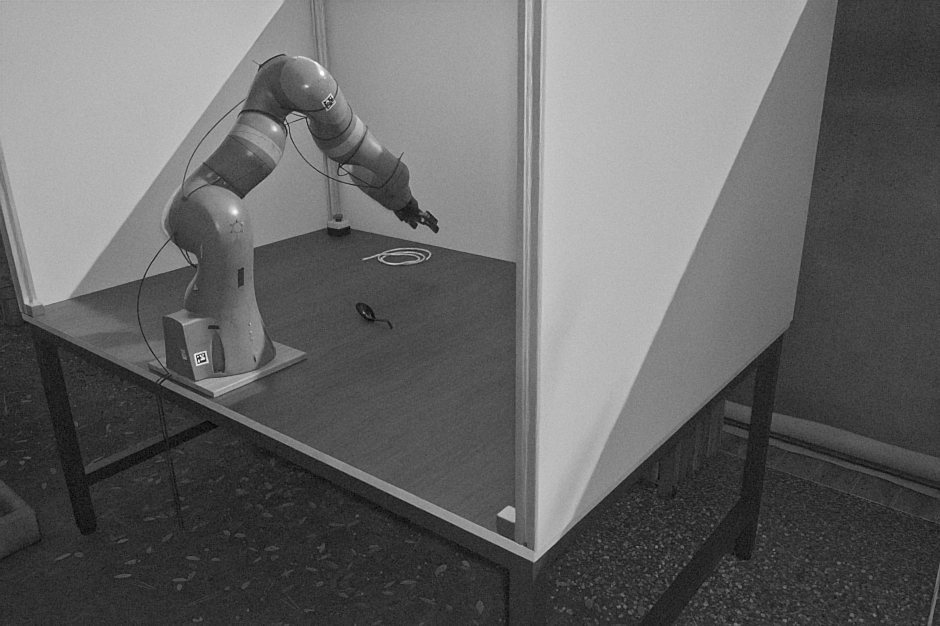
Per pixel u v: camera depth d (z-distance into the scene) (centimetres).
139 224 264.3
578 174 112.6
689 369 165.1
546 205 107.6
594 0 106.1
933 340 273.7
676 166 138.3
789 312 217.5
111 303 246.1
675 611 198.9
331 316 231.5
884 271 277.4
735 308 180.3
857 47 262.3
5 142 226.7
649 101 125.0
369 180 222.5
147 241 267.9
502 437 163.1
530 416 120.0
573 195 112.7
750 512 237.1
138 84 253.8
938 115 253.1
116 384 377.8
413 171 296.7
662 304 146.5
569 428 127.4
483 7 255.9
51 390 246.8
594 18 107.1
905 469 292.6
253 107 191.4
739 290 179.8
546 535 129.1
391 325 220.6
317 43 304.5
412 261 279.1
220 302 186.5
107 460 270.3
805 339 302.6
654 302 143.4
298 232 319.0
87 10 236.7
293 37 297.0
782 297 208.9
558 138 106.4
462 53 266.5
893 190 267.8
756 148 168.5
